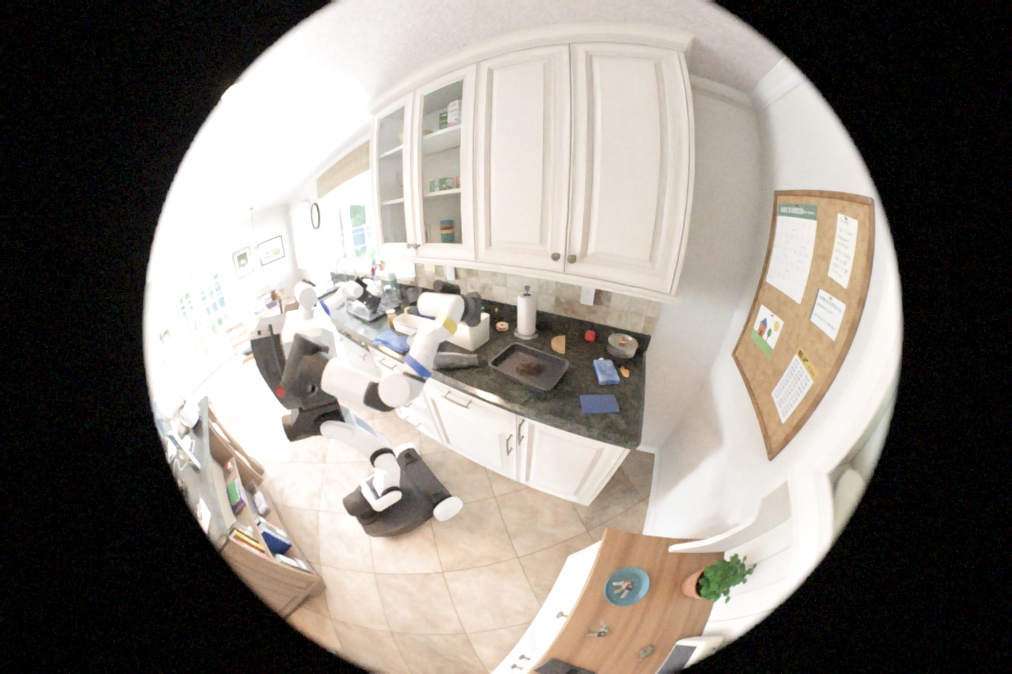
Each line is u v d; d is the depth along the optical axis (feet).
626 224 2.262
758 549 0.518
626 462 4.830
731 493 1.503
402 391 1.534
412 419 5.107
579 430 2.575
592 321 4.174
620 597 0.891
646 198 2.027
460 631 1.316
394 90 2.194
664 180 1.859
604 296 3.863
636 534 1.473
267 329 1.354
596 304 3.994
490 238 3.100
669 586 0.844
